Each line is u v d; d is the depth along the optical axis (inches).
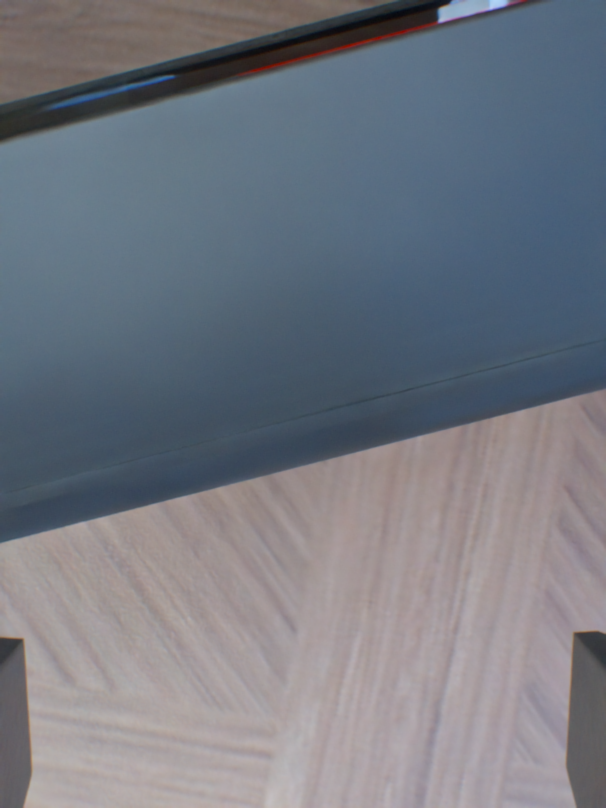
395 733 9.29
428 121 6.03
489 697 9.27
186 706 9.27
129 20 8.93
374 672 9.25
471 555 9.19
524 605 9.22
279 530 9.18
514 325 6.10
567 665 9.25
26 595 9.22
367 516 9.17
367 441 6.16
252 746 9.29
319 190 6.05
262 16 8.93
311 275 6.08
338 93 6.02
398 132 6.03
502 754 9.30
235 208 6.06
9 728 5.49
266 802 9.32
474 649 9.24
